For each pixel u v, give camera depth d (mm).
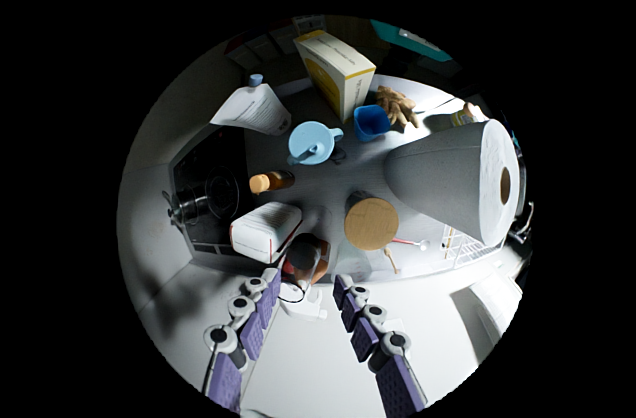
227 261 508
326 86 162
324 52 74
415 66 483
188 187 386
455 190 87
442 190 110
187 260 524
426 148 127
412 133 256
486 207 57
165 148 291
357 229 239
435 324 192
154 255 279
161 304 192
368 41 361
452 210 103
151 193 264
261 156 327
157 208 319
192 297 306
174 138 333
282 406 67
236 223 207
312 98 253
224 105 113
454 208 98
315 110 268
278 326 271
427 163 127
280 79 768
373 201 217
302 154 218
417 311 251
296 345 221
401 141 272
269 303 68
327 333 251
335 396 99
